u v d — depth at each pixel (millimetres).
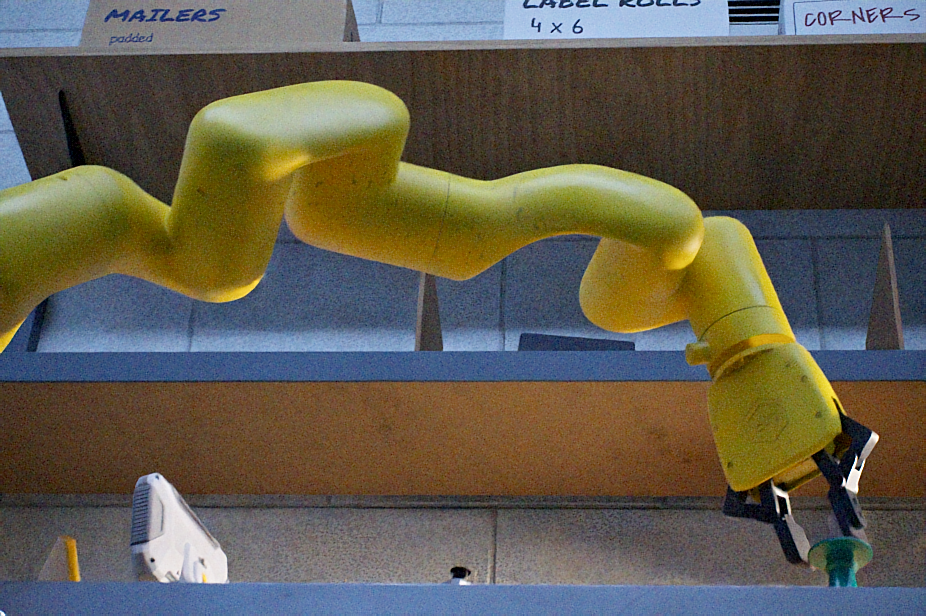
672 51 2327
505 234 1543
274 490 2257
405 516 2277
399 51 2349
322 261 2537
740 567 2203
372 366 2074
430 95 2405
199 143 1426
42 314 2496
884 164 2462
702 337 1588
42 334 2491
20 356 2115
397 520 2274
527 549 2237
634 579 2202
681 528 2241
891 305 2116
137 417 2154
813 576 2189
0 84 2426
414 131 2456
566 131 2443
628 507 2264
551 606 1293
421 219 1545
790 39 2314
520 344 2164
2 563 2273
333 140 1463
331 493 2256
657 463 2175
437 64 2363
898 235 2499
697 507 2258
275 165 1428
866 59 2322
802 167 2473
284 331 2467
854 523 1473
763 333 1556
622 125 2430
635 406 2092
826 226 2517
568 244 2527
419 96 2407
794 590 1288
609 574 2208
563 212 1530
